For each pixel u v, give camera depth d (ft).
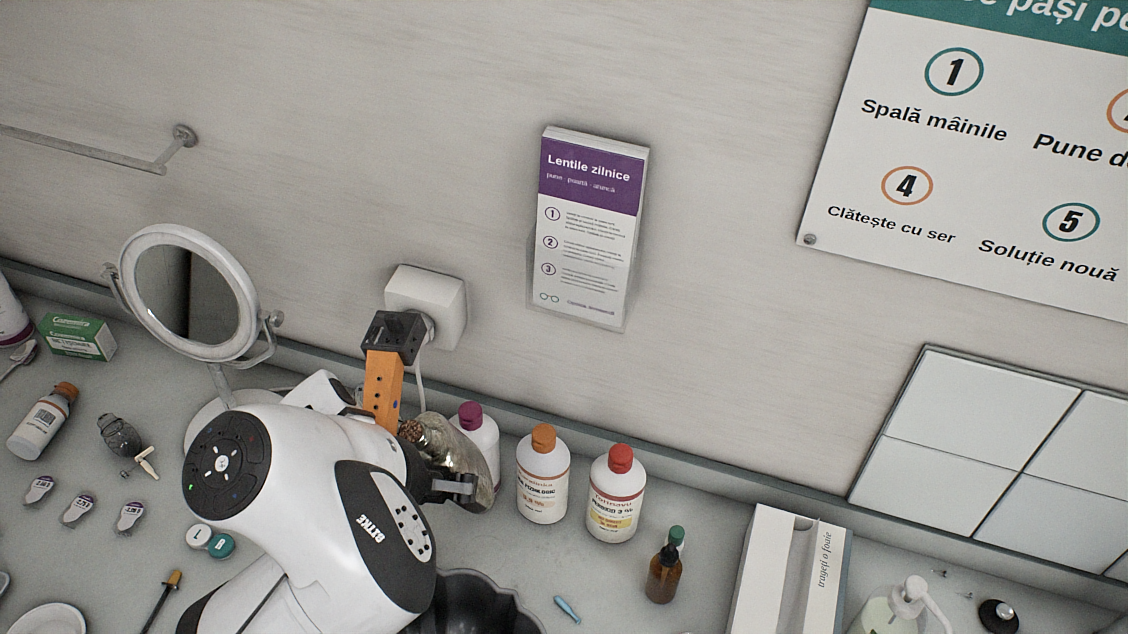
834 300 3.009
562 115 2.807
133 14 3.056
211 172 3.525
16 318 4.281
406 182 3.232
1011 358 2.954
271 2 2.840
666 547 3.392
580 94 2.730
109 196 3.846
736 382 3.460
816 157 2.634
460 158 3.068
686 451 3.885
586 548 3.786
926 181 2.549
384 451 2.271
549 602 3.626
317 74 2.996
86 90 3.406
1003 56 2.231
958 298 2.844
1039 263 2.628
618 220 2.895
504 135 2.937
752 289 3.088
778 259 2.956
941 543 3.717
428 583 1.957
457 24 2.686
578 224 2.953
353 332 4.015
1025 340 2.882
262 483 1.819
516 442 4.116
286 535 1.840
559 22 2.576
